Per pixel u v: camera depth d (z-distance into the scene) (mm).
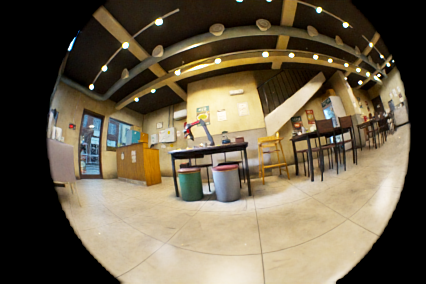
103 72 1281
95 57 718
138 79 2214
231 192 1244
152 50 1552
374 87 1924
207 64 2173
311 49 1775
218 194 1279
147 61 1580
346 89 2115
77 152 966
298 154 3120
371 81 1787
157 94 3185
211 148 1482
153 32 1143
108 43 716
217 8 1011
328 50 1591
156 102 3644
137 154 2140
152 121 4157
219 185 1278
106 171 2035
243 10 1072
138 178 2037
